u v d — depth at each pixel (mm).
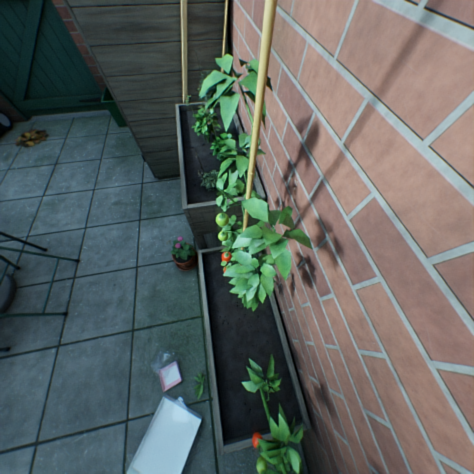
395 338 275
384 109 236
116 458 848
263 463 481
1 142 1908
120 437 881
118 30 856
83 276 1251
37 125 2052
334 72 307
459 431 211
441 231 197
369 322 322
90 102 2052
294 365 794
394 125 227
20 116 2040
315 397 620
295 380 734
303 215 495
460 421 209
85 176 1691
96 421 906
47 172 1710
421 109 197
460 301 191
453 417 215
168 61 983
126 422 906
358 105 272
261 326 855
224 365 782
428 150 197
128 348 1054
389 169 242
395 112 223
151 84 1055
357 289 338
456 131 173
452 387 211
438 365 222
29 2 1428
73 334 1084
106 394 956
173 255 1202
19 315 960
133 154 1843
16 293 1191
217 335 836
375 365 324
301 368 711
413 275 234
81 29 836
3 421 903
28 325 1104
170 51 950
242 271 390
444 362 215
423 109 195
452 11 163
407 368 264
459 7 158
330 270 413
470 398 196
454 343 202
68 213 1494
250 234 254
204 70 1045
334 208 364
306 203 469
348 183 317
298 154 468
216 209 773
